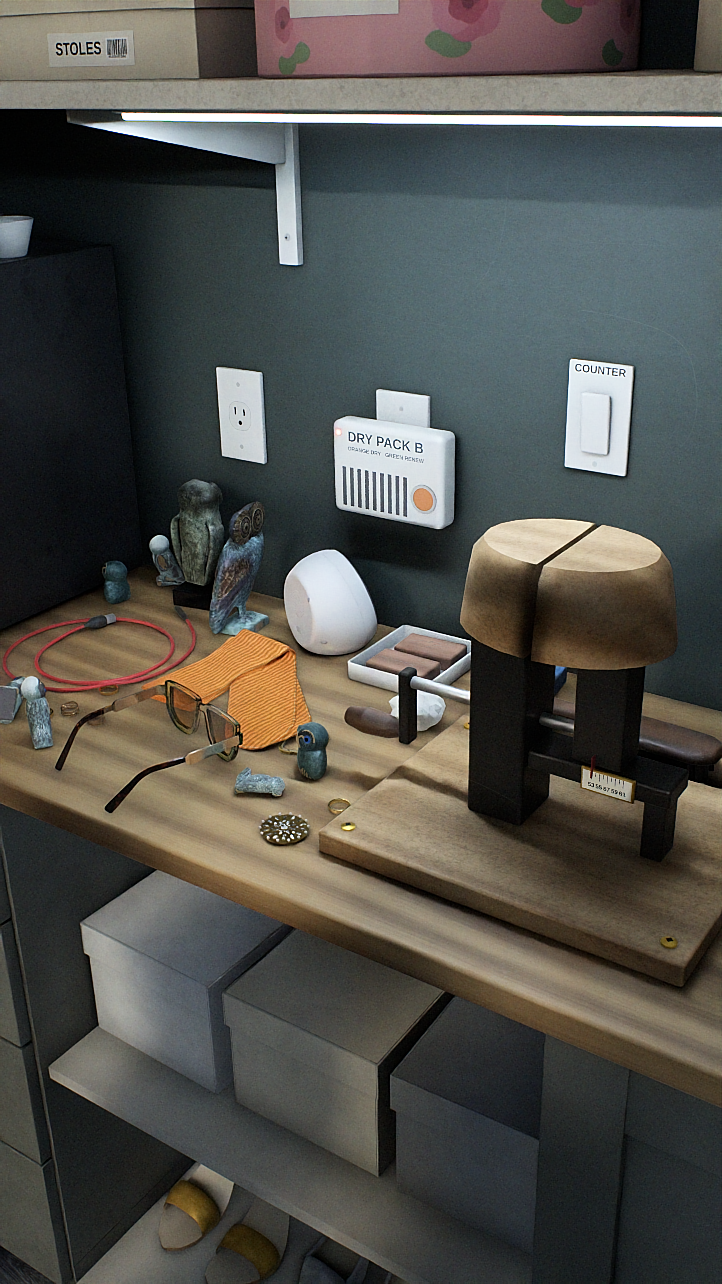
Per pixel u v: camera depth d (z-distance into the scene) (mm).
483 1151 1217
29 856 1379
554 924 997
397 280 1384
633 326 1251
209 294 1540
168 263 1558
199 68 1097
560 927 995
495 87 869
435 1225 1271
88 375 1575
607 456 1311
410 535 1500
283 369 1517
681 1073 888
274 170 1422
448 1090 1223
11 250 1461
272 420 1556
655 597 967
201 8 1085
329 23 939
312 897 1063
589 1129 976
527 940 1006
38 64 1197
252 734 1307
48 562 1589
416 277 1369
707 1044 896
